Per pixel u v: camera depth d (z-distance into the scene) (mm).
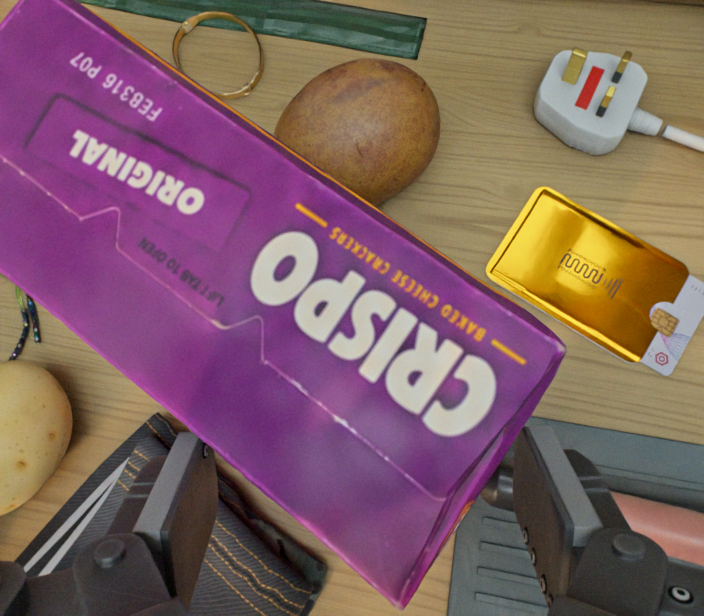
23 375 323
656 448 335
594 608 94
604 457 335
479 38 415
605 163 384
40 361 375
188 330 149
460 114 400
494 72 407
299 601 301
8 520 351
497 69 407
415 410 138
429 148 345
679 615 106
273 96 414
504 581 323
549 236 371
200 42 429
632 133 388
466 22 419
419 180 390
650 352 350
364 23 421
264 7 431
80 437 361
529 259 368
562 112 369
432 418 137
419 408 138
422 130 337
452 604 321
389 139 330
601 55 377
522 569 323
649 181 379
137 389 366
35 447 314
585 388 348
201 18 429
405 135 332
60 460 337
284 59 421
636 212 374
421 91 339
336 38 421
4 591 108
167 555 123
